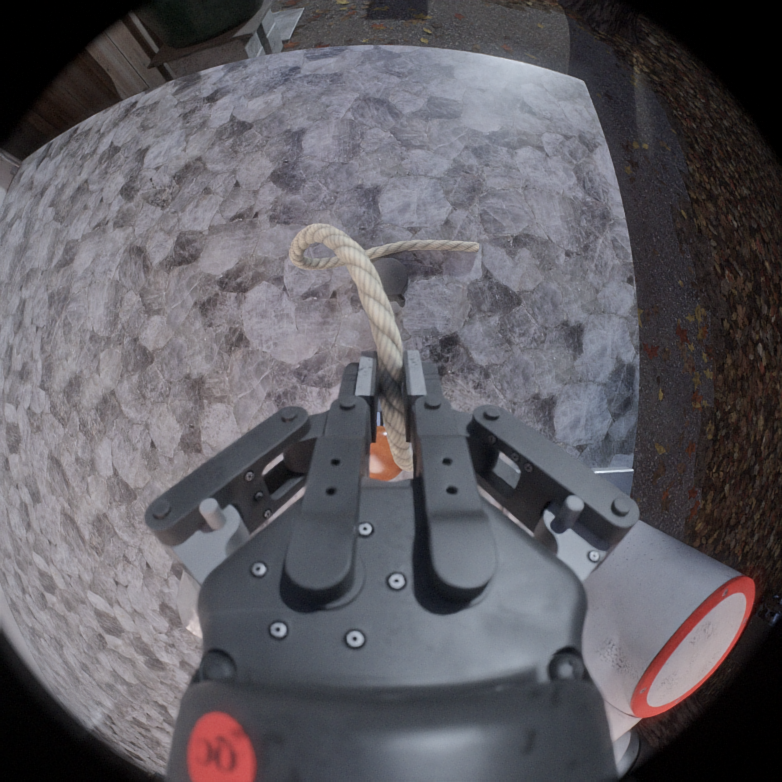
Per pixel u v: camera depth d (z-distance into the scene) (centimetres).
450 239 32.8
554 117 32.7
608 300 32.6
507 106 32.8
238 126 33.2
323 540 5.6
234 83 33.3
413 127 32.9
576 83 32.7
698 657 9.6
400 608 5.2
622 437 32.5
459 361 32.8
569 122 32.7
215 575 5.6
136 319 33.2
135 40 63.7
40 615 33.5
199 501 7.1
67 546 33.3
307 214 33.0
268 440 9.1
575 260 32.7
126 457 33.1
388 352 13.1
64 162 33.7
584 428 32.6
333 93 33.1
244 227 33.1
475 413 10.0
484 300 32.8
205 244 33.1
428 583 5.6
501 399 32.7
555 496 7.7
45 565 33.4
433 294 32.8
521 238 32.7
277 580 5.6
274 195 33.1
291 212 33.0
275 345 33.0
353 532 5.9
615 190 32.6
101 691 33.3
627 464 32.5
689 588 11.5
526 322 32.7
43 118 44.9
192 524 6.9
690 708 67.4
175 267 33.2
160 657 33.1
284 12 110.6
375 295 13.0
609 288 32.6
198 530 7.1
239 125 33.2
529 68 32.8
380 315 12.9
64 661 33.4
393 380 13.7
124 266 33.3
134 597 33.1
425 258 32.8
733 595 9.6
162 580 33.1
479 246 32.8
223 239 33.1
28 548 33.5
